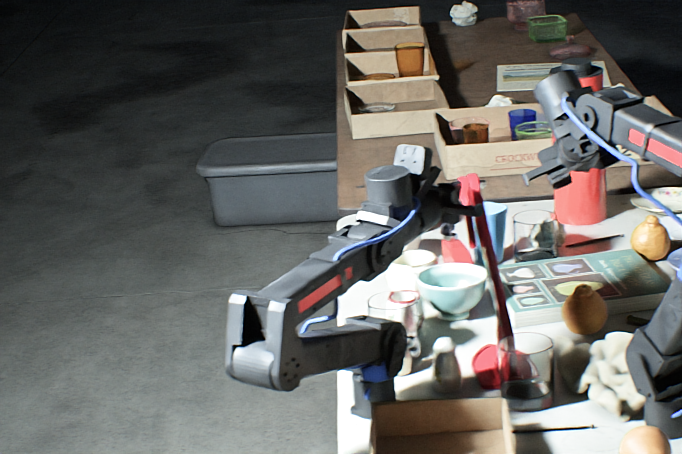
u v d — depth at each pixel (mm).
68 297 4781
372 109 3772
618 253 2616
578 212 2840
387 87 3803
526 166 3175
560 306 2410
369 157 3384
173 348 4330
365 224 2116
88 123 6900
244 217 5316
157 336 4424
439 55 4313
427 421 2067
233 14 9186
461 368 2279
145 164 6175
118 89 7507
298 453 3655
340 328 2074
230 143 5530
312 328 4399
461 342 2372
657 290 2440
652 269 2531
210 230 5312
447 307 2424
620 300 2422
